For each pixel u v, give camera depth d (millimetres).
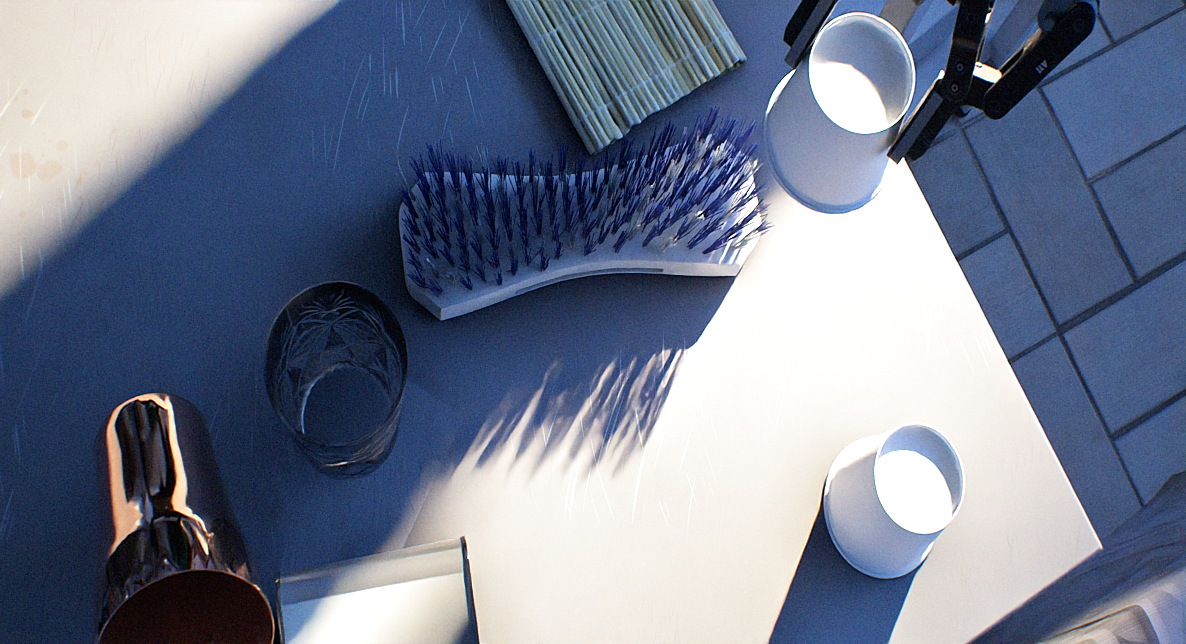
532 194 797
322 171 830
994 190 1778
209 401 789
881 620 805
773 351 837
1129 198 1798
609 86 855
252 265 811
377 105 845
